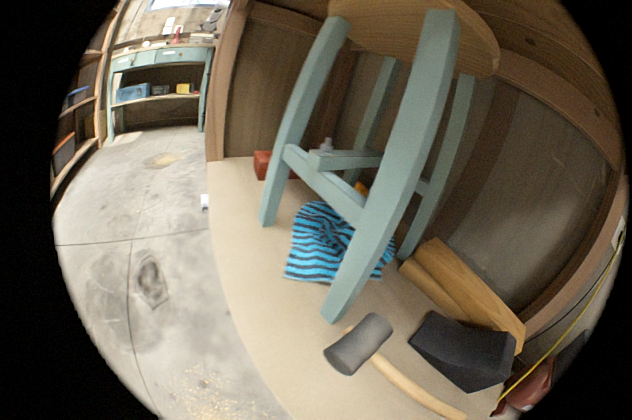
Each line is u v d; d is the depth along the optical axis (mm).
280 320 216
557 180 203
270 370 141
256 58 475
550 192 223
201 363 169
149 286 236
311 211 476
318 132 787
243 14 309
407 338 229
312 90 247
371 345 174
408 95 134
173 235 412
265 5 332
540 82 160
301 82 240
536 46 105
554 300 129
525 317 199
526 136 267
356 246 185
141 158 625
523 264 280
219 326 273
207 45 808
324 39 201
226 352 226
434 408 86
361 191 594
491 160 360
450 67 116
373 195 168
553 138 198
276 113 653
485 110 348
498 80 290
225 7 524
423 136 130
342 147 811
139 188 467
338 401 119
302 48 546
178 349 162
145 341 110
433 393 123
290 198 503
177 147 879
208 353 200
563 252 172
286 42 497
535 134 243
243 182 495
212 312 294
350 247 191
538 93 175
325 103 727
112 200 317
